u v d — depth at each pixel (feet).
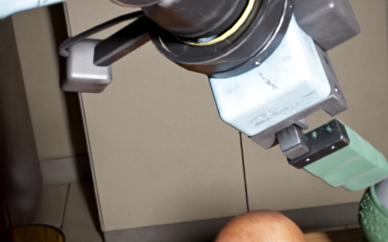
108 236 8.530
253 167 8.200
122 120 7.985
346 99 7.998
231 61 1.414
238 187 8.267
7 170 8.145
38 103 9.736
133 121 7.992
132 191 8.239
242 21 1.408
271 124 1.525
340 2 1.513
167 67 7.824
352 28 1.538
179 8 1.326
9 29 9.003
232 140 8.096
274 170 8.220
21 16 9.383
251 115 1.482
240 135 8.608
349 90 7.968
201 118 8.008
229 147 8.120
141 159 8.128
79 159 9.949
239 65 1.454
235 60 1.414
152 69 7.825
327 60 1.570
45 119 9.805
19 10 1.200
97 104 7.921
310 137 1.573
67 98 9.728
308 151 1.562
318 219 8.554
